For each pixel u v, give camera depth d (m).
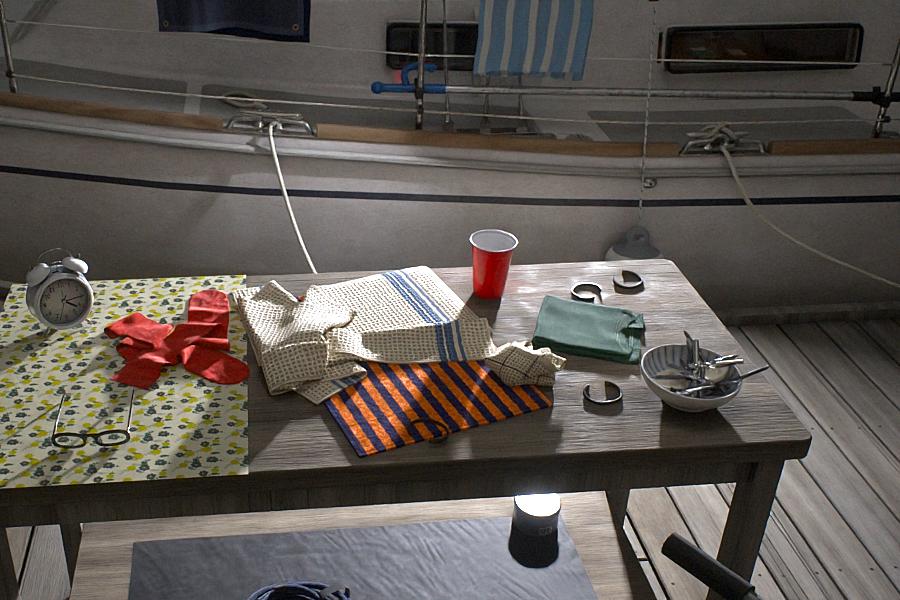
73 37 4.126
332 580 2.124
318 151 3.530
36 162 3.761
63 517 1.566
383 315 1.898
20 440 1.571
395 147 3.519
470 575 2.139
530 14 3.338
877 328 3.478
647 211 3.587
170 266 3.886
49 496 1.492
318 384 1.698
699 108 3.922
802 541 2.563
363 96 3.933
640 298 1.975
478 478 1.609
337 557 2.183
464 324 1.846
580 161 3.496
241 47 3.978
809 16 3.965
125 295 1.971
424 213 3.634
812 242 3.697
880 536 2.582
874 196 3.609
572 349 1.799
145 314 1.908
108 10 4.054
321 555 2.188
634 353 1.793
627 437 1.588
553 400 1.674
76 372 1.737
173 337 1.833
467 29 3.934
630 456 1.564
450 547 2.211
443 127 3.608
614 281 2.021
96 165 3.706
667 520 2.629
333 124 3.517
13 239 3.991
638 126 3.738
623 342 1.817
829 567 2.485
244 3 3.420
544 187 3.547
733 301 3.846
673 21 3.934
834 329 3.468
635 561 2.179
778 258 3.729
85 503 1.556
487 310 1.931
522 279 2.039
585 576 2.138
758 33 7.511
